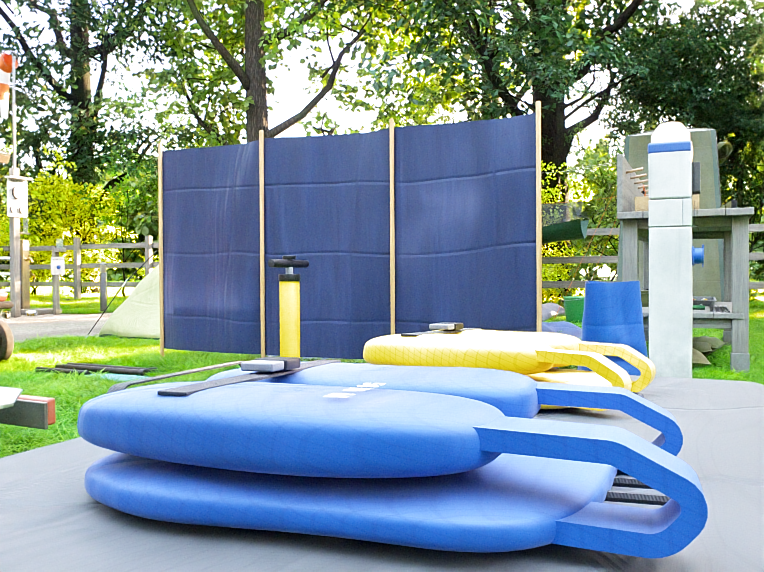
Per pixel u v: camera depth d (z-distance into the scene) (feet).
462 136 10.514
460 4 32.535
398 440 1.400
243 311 11.927
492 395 1.910
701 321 10.869
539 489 1.495
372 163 11.083
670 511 1.361
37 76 47.927
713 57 37.881
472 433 1.420
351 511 1.418
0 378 10.644
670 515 1.338
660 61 38.324
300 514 1.446
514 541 1.335
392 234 10.893
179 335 12.570
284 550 1.464
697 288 21.279
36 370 11.563
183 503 1.519
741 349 10.594
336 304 11.297
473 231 10.393
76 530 1.575
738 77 38.335
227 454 1.496
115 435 1.629
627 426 2.616
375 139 11.113
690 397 3.202
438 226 10.607
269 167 11.705
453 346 2.991
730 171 41.561
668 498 1.614
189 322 12.479
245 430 1.482
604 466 1.748
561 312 23.939
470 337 3.063
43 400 5.939
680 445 1.930
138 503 1.561
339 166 11.374
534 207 9.906
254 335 11.866
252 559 1.417
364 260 11.089
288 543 1.502
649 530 1.322
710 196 21.182
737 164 40.702
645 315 11.152
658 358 8.602
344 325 11.216
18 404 6.005
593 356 2.783
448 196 10.577
